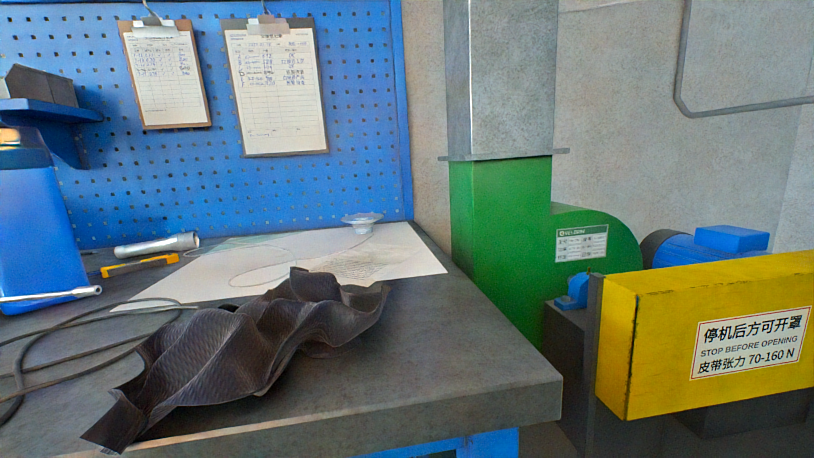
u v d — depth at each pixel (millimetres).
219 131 840
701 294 452
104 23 757
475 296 415
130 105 800
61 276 483
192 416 245
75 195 827
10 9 728
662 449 661
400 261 571
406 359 295
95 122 798
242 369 254
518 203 697
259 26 773
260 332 319
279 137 839
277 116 827
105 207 843
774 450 642
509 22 613
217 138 843
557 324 695
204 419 241
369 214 863
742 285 459
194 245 766
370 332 346
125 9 757
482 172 671
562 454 665
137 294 503
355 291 458
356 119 880
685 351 471
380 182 927
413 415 247
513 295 745
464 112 676
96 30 758
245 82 801
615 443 625
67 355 343
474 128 648
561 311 688
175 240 750
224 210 885
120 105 798
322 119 844
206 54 799
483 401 254
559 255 737
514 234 711
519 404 259
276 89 813
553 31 628
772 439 665
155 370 266
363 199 931
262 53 792
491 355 292
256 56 791
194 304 452
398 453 296
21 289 456
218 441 229
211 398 215
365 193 928
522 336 319
